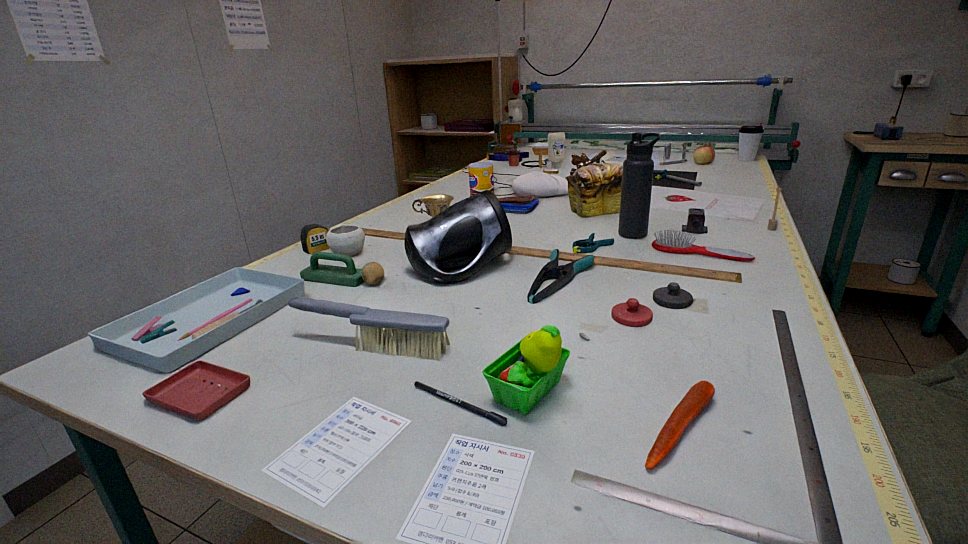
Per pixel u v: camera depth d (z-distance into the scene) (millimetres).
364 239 1166
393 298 942
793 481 501
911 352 2094
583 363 713
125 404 670
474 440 576
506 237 1026
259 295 973
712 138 2112
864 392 626
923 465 954
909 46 2125
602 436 573
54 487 1588
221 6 1907
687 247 1085
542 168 2027
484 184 1562
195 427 620
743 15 2333
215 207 1994
